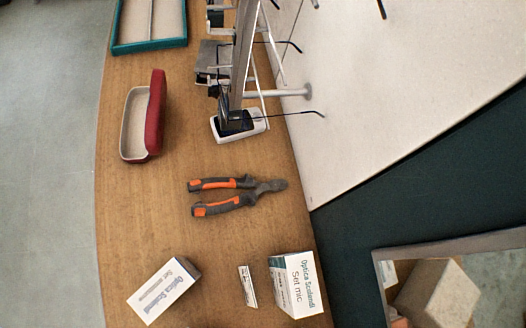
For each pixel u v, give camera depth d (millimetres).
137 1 598
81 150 1226
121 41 542
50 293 956
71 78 1355
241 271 417
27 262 973
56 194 1121
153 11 593
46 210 1083
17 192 1070
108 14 1581
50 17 1490
